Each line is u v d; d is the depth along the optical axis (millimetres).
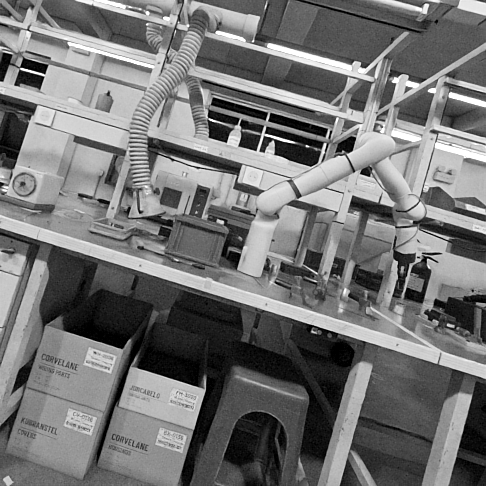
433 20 1008
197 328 1738
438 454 791
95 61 4331
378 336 745
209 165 1463
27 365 1298
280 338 2521
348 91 1621
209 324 1735
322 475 811
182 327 1743
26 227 784
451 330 1045
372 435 1538
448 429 785
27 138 4528
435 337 898
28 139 4527
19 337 825
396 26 1057
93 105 4523
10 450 896
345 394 818
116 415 944
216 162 1644
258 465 1132
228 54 4198
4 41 1591
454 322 1050
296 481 935
